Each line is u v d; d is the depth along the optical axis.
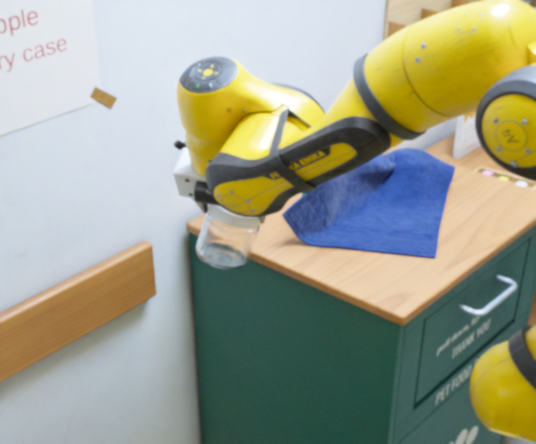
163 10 1.372
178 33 1.414
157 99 1.435
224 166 1.035
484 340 1.677
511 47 0.817
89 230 1.434
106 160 1.404
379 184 1.649
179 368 1.762
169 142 1.494
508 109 0.752
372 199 1.632
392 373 1.429
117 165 1.425
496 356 0.912
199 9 1.428
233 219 1.322
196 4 1.419
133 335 1.618
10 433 1.478
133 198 1.482
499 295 1.546
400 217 1.594
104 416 1.645
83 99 1.321
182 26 1.415
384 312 1.367
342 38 1.746
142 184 1.485
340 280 1.430
